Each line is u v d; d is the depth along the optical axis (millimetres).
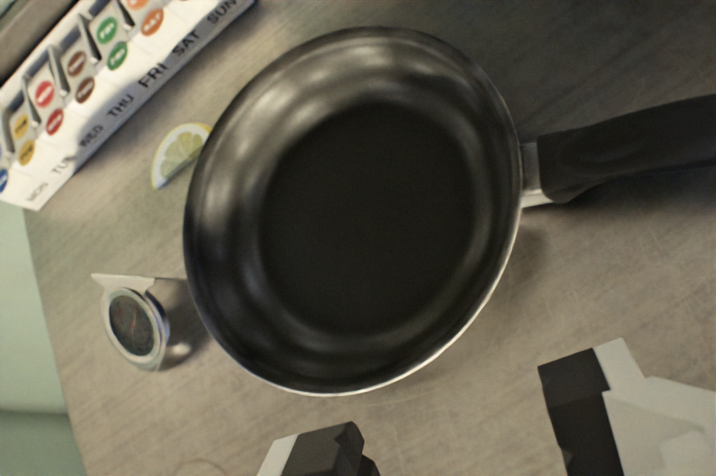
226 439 390
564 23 349
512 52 360
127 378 437
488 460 318
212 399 401
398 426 343
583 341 310
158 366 427
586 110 333
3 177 471
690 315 290
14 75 483
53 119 455
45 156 479
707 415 71
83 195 500
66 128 468
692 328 288
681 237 299
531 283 328
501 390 323
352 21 415
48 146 473
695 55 312
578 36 344
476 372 331
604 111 329
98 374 451
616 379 89
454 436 329
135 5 435
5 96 493
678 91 313
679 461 65
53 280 496
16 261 741
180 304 429
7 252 719
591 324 310
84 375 458
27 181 490
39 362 970
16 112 485
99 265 474
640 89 322
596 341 307
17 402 1051
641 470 85
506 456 315
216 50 466
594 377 92
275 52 439
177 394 414
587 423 89
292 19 439
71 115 460
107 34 445
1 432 1022
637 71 325
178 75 479
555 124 340
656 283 300
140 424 424
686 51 315
